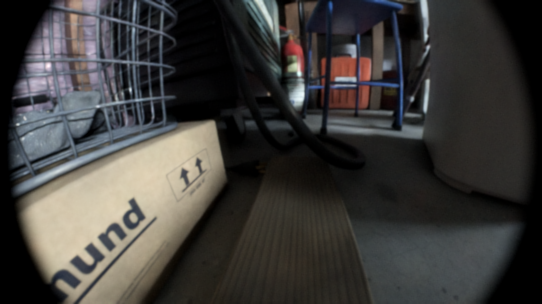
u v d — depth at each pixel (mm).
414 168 219
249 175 249
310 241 89
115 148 77
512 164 77
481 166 110
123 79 432
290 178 167
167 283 84
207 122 167
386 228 123
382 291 71
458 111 133
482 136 105
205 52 252
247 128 624
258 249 86
